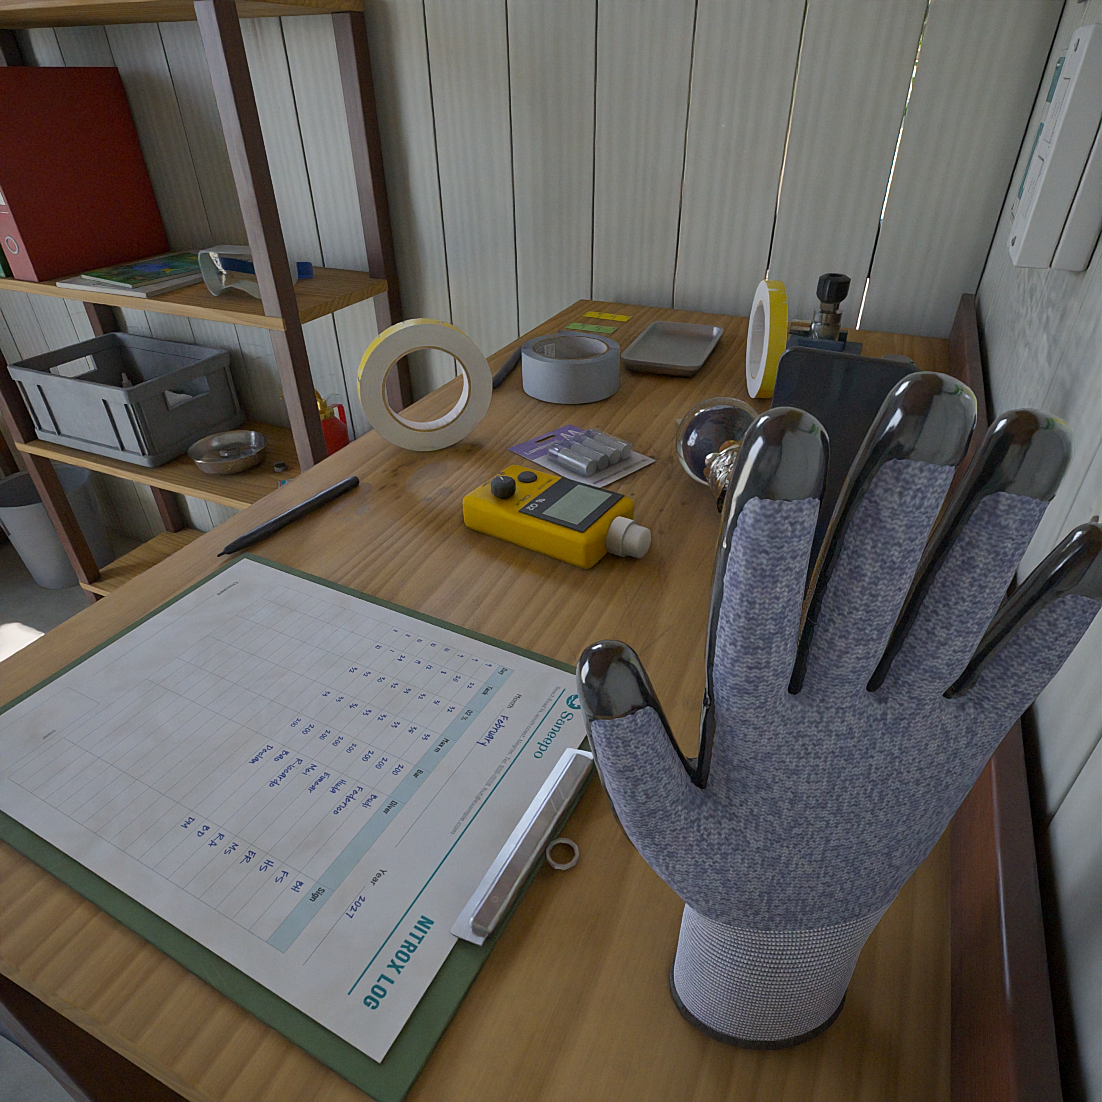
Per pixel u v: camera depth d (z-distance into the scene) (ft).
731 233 3.384
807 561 0.533
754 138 3.150
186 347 5.174
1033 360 1.662
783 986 0.786
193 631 1.505
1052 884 0.859
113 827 1.113
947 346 3.051
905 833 0.699
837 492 1.434
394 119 3.788
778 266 3.372
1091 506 1.043
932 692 0.607
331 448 4.661
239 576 1.669
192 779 1.188
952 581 0.558
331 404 5.022
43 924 1.000
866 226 3.142
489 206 3.815
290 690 1.358
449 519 1.901
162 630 1.509
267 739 1.258
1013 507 0.524
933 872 1.053
